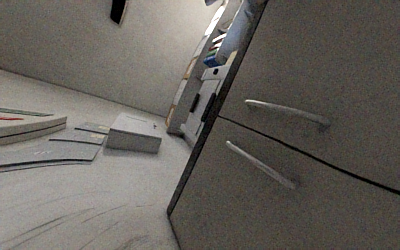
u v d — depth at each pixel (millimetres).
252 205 154
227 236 164
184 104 1269
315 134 115
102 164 412
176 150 959
